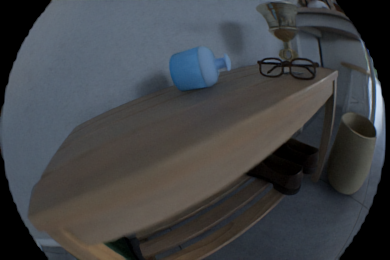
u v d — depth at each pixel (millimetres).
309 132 774
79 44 272
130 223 116
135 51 357
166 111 200
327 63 867
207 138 112
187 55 238
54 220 65
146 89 407
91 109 349
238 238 397
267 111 133
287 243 311
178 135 128
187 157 105
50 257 194
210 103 186
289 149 434
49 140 298
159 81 417
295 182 322
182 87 271
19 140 220
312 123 847
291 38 314
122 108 316
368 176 278
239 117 131
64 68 272
